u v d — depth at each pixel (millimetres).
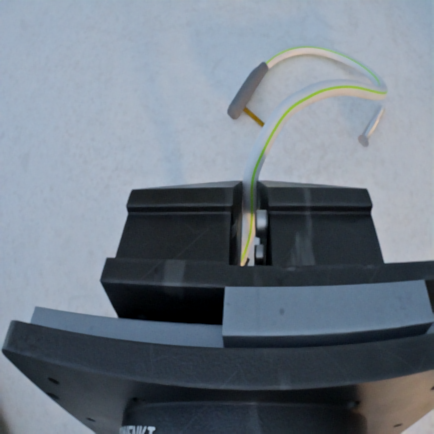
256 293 55
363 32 239
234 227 76
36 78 271
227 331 51
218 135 231
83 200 233
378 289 52
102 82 256
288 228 67
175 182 227
